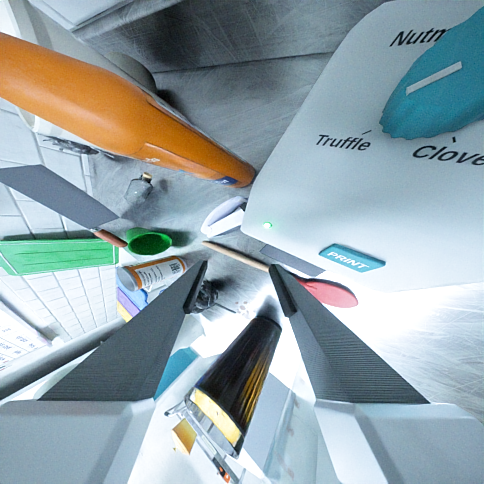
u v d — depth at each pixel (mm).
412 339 146
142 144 82
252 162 175
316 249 89
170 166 113
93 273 798
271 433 737
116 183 387
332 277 168
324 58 118
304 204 71
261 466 638
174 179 260
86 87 60
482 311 115
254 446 678
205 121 192
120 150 88
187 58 164
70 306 882
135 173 322
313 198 67
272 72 138
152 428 1335
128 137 76
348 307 160
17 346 838
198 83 180
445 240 50
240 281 252
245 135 170
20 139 340
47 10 169
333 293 166
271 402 845
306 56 123
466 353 128
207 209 240
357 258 72
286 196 74
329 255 81
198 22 122
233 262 246
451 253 52
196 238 279
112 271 884
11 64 52
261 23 109
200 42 140
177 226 300
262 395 857
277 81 138
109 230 540
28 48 52
